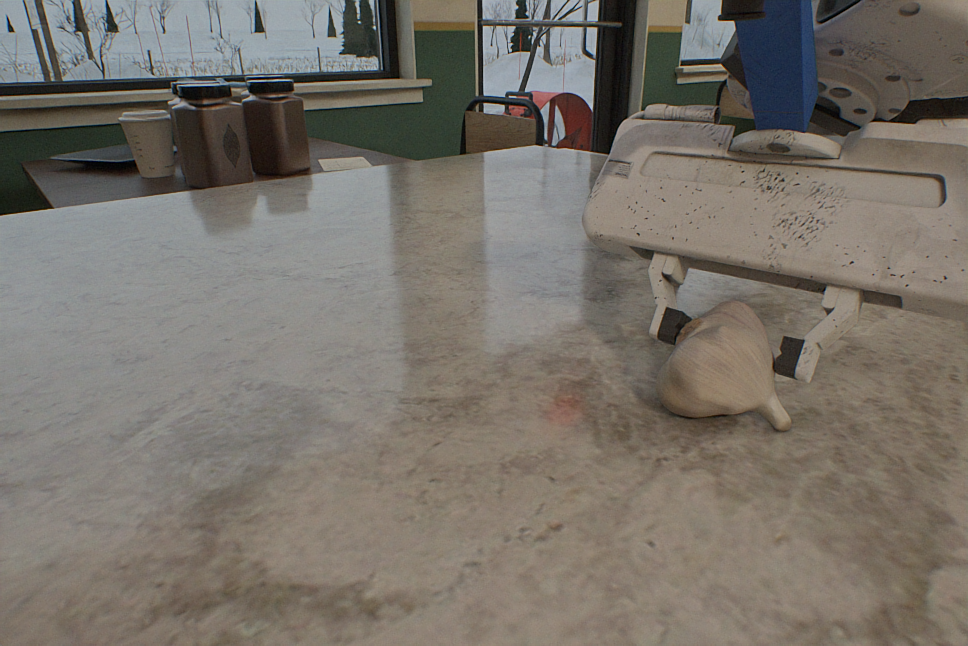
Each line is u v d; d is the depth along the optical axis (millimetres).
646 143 356
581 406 335
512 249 597
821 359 382
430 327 432
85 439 312
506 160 1070
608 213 360
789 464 287
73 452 302
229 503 267
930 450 295
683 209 335
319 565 234
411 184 890
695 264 354
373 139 2052
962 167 265
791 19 249
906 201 279
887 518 253
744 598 218
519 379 363
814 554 236
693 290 492
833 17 270
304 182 913
